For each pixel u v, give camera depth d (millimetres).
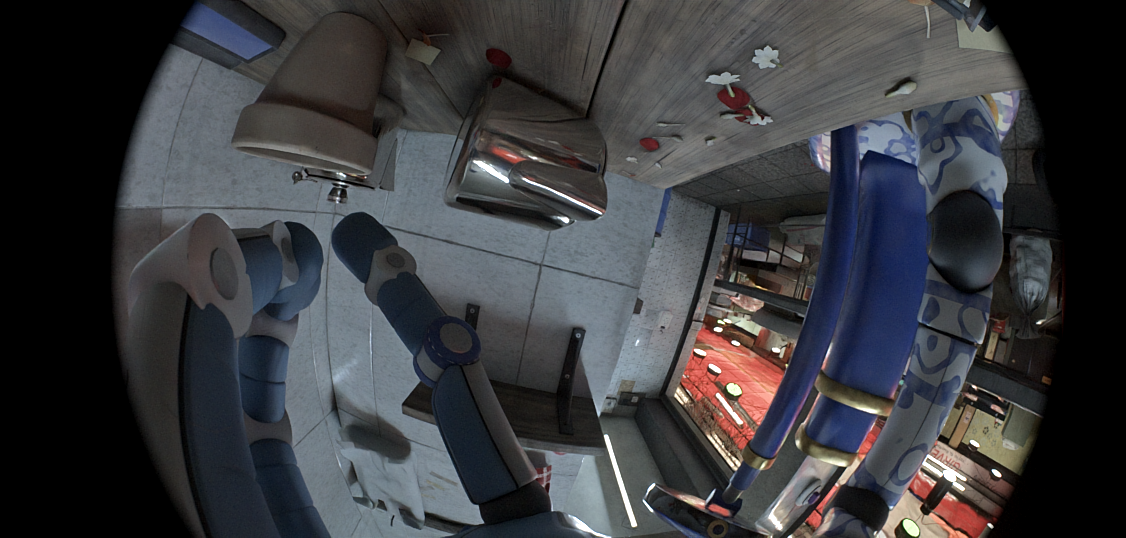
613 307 443
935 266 117
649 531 1379
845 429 255
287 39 58
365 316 383
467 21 99
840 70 61
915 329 202
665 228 2794
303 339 297
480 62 145
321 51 61
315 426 303
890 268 239
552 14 94
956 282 87
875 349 245
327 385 365
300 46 51
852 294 302
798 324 1669
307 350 307
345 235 63
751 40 76
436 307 74
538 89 172
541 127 155
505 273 411
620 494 1768
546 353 438
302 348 293
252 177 142
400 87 181
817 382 328
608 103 181
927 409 87
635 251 436
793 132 129
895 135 178
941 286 106
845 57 53
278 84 50
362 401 399
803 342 279
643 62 121
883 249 250
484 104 132
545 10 91
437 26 100
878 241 258
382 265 67
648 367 2992
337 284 365
